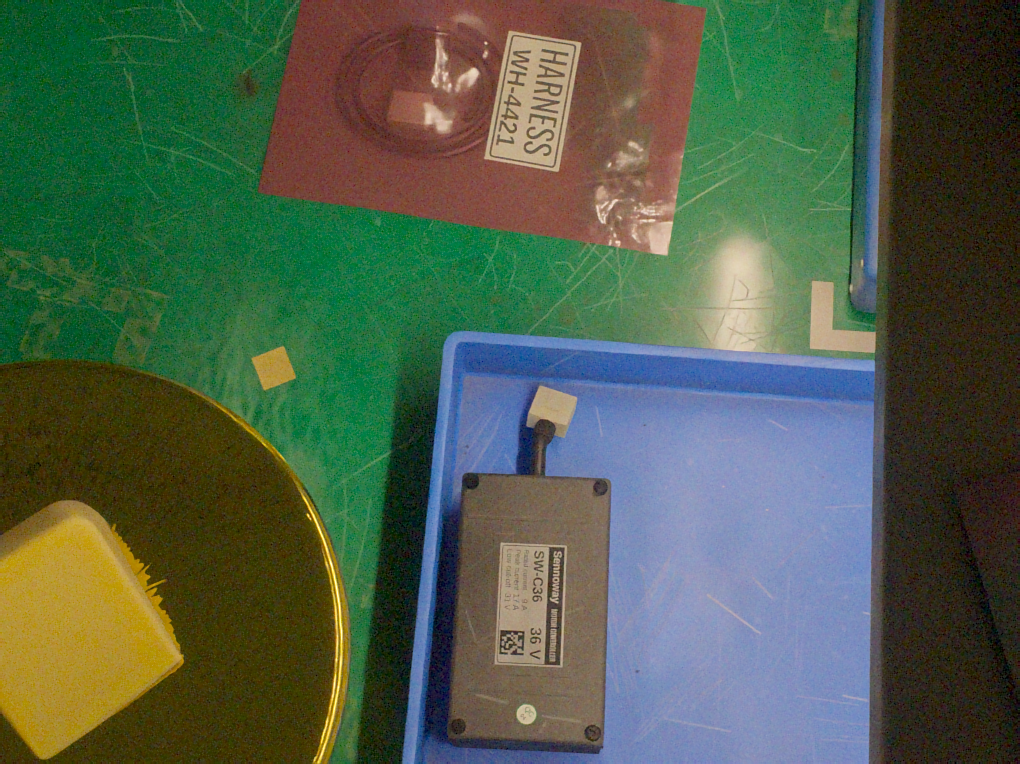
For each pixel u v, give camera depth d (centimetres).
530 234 104.2
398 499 99.3
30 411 89.8
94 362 90.5
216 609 86.5
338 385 101.5
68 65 108.0
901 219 49.0
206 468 88.7
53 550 80.8
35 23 108.9
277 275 103.6
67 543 80.9
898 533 46.3
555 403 97.8
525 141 105.0
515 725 90.1
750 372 96.8
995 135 49.7
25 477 88.7
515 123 105.2
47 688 83.0
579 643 91.4
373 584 97.9
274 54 108.1
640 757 94.0
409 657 96.6
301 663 85.6
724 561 97.1
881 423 47.8
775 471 98.7
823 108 106.3
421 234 104.3
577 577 92.4
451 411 96.6
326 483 99.7
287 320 102.7
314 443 100.4
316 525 87.7
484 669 91.0
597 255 103.7
